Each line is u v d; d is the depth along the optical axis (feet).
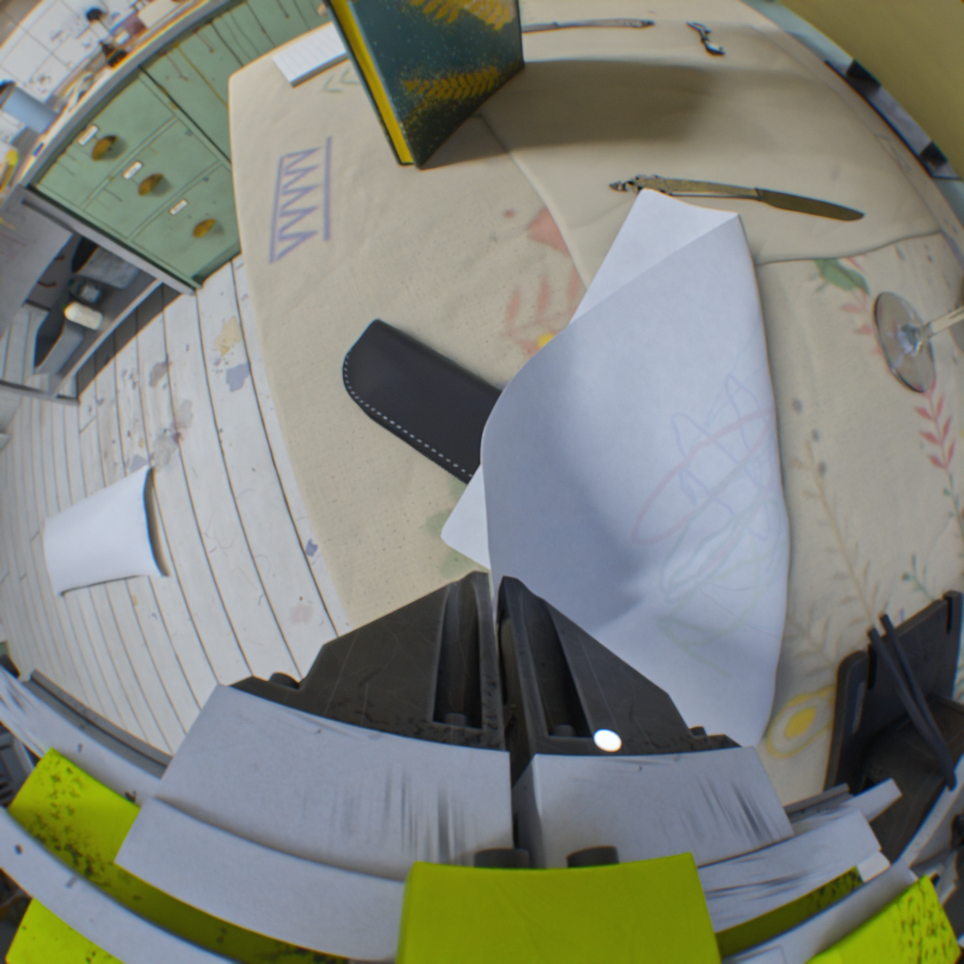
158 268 3.353
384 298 0.629
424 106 0.513
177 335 4.103
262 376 3.859
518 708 0.205
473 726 0.194
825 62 0.510
